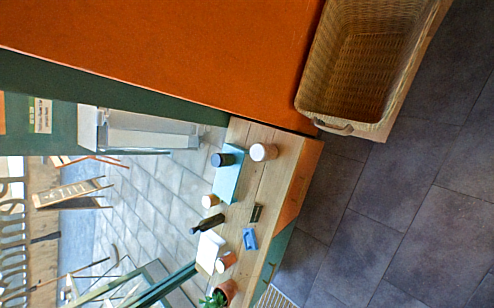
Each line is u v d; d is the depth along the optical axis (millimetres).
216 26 321
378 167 989
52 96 444
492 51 752
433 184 866
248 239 902
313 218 1203
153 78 268
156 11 243
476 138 784
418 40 430
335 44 657
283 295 1345
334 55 680
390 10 535
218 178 943
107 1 203
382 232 987
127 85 560
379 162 986
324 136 1148
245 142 921
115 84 535
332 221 1135
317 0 570
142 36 240
